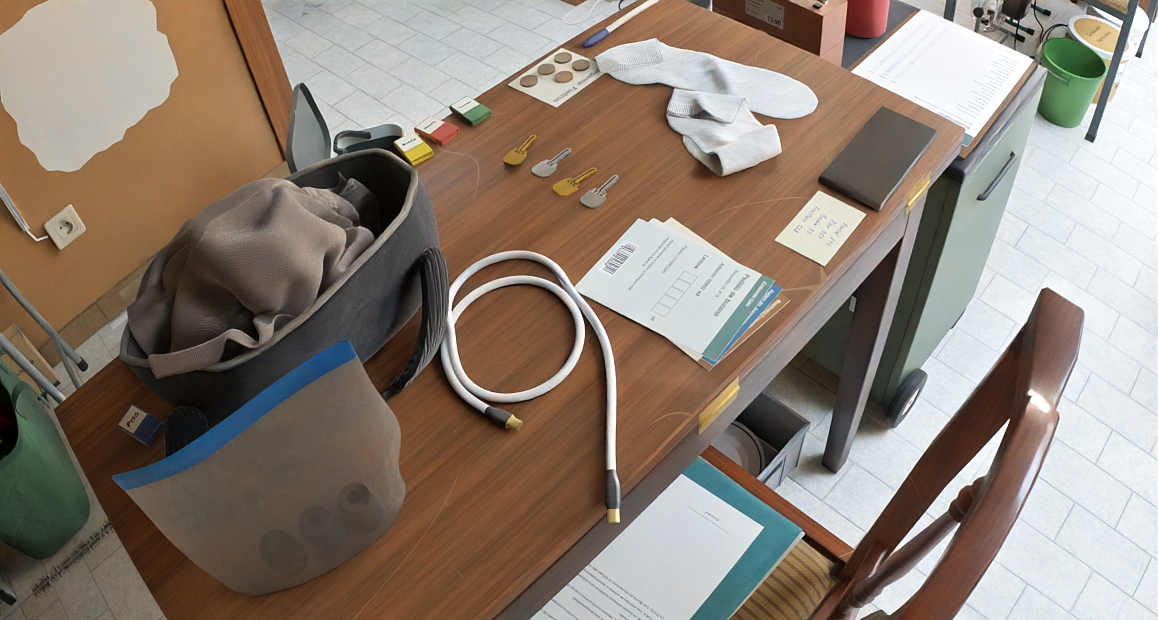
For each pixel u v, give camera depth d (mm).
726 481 932
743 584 850
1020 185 1837
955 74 1127
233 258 609
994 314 1603
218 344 594
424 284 693
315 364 506
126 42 1519
